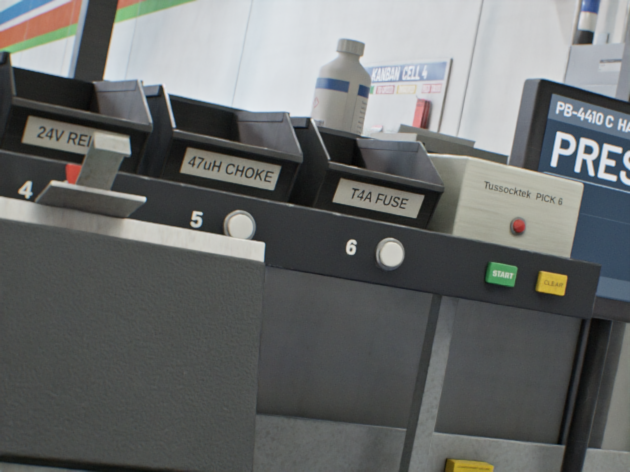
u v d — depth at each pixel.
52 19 13.230
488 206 1.047
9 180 0.836
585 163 1.227
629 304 1.275
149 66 9.207
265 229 0.924
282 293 1.289
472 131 4.778
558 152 1.211
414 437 1.230
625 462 1.418
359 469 1.266
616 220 1.253
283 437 1.223
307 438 1.235
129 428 0.735
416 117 5.098
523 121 1.210
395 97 5.388
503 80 4.626
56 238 0.733
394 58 5.482
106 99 1.021
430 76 5.125
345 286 1.320
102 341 0.736
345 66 1.356
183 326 0.763
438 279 0.995
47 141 0.880
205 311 0.771
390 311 1.347
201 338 0.767
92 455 0.721
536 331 1.435
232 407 0.769
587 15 4.031
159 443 0.742
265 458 1.218
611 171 1.242
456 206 1.037
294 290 1.295
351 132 1.363
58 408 0.716
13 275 0.717
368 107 5.619
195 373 0.761
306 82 6.361
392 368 1.358
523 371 1.434
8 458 0.701
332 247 0.950
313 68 6.305
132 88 0.956
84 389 0.726
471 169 1.035
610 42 4.052
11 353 0.708
